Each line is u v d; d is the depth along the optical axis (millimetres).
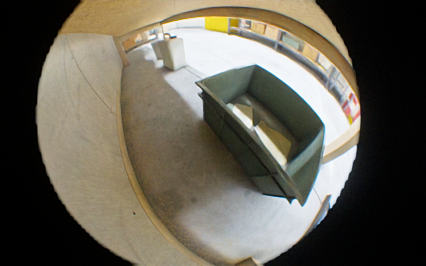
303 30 81
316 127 162
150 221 125
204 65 646
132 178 221
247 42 1242
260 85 354
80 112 121
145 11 167
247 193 205
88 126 141
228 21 1413
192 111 402
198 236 126
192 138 332
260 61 718
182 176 256
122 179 172
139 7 110
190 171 265
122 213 82
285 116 295
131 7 87
